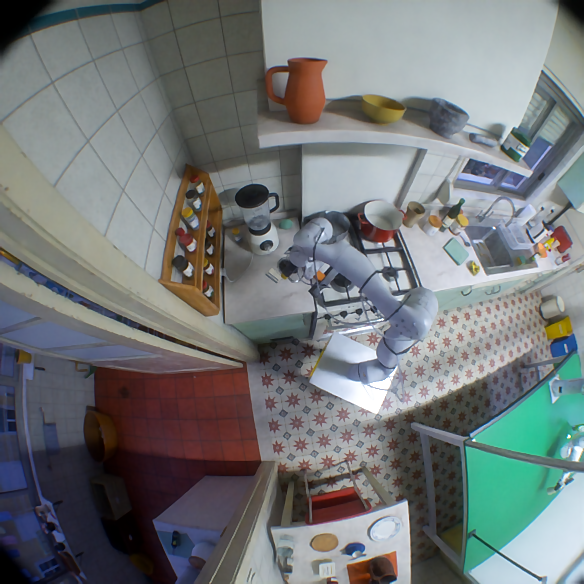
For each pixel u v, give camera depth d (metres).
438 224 1.132
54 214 0.162
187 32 0.260
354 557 0.629
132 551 0.771
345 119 0.355
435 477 1.410
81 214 0.228
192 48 0.321
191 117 0.569
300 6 0.156
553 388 0.912
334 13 0.172
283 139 0.341
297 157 0.871
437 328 1.931
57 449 0.795
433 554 1.023
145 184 0.429
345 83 0.322
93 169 0.237
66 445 0.947
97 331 0.407
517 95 0.249
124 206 0.352
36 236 0.143
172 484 1.351
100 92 0.178
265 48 0.234
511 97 0.264
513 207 0.932
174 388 1.695
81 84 0.121
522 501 0.631
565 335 1.539
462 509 1.223
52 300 0.247
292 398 1.711
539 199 1.134
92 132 0.204
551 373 0.985
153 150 0.443
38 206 0.129
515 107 0.287
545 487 0.621
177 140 0.587
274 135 0.329
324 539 0.720
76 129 0.162
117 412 1.550
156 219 0.496
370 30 0.203
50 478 0.579
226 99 0.544
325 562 0.634
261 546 0.610
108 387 1.632
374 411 1.000
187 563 0.530
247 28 0.306
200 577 0.272
